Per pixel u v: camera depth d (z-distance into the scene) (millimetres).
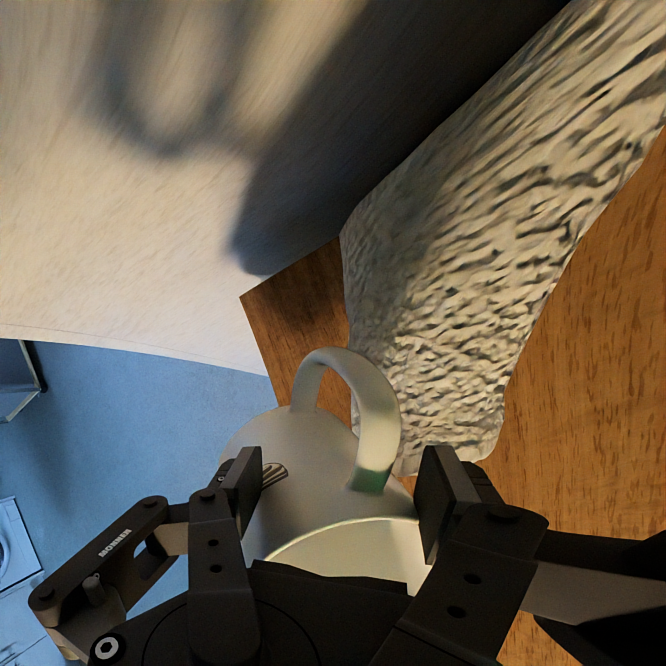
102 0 69
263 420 150
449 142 95
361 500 89
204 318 306
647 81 85
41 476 1980
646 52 83
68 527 1975
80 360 1420
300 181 140
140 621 66
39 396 1716
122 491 1547
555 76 85
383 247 115
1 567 2119
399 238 109
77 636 77
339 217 178
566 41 84
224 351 442
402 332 122
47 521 2120
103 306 228
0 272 155
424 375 120
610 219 112
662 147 107
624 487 125
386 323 127
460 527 51
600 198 90
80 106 84
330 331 187
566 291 118
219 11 78
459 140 93
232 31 82
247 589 54
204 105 94
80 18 69
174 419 1209
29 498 2176
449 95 129
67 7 68
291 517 103
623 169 89
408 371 126
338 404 202
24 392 1558
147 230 157
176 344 357
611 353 117
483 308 101
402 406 134
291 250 210
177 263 198
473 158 93
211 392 1067
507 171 90
